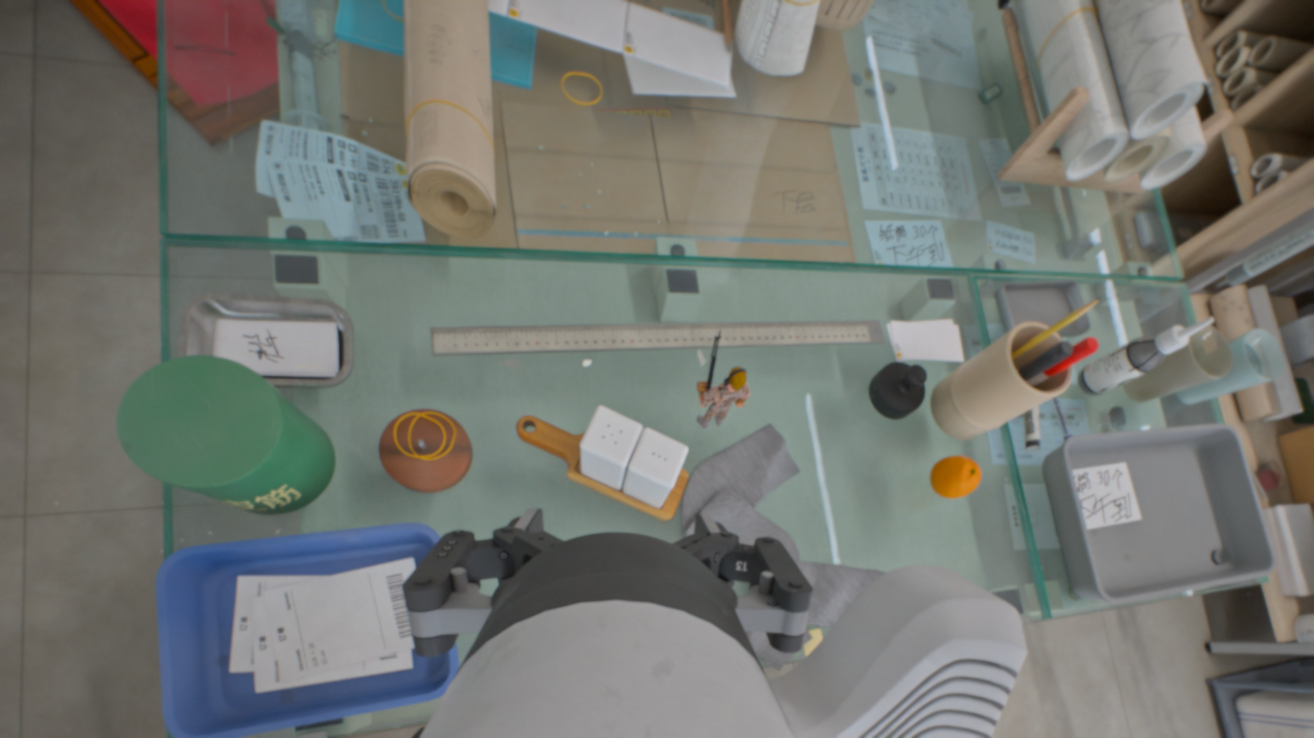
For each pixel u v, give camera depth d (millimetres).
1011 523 638
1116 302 732
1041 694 1507
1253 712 1576
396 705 371
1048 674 1523
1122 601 533
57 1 1180
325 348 424
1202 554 620
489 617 105
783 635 161
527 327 471
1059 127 576
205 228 1179
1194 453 643
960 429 546
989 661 79
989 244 634
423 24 415
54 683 993
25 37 1154
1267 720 1546
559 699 60
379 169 513
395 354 500
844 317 629
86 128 1154
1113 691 1568
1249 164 1457
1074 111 559
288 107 513
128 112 1179
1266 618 1763
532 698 61
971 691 78
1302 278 1771
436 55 412
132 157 1166
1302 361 1629
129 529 1059
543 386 529
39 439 1047
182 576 363
